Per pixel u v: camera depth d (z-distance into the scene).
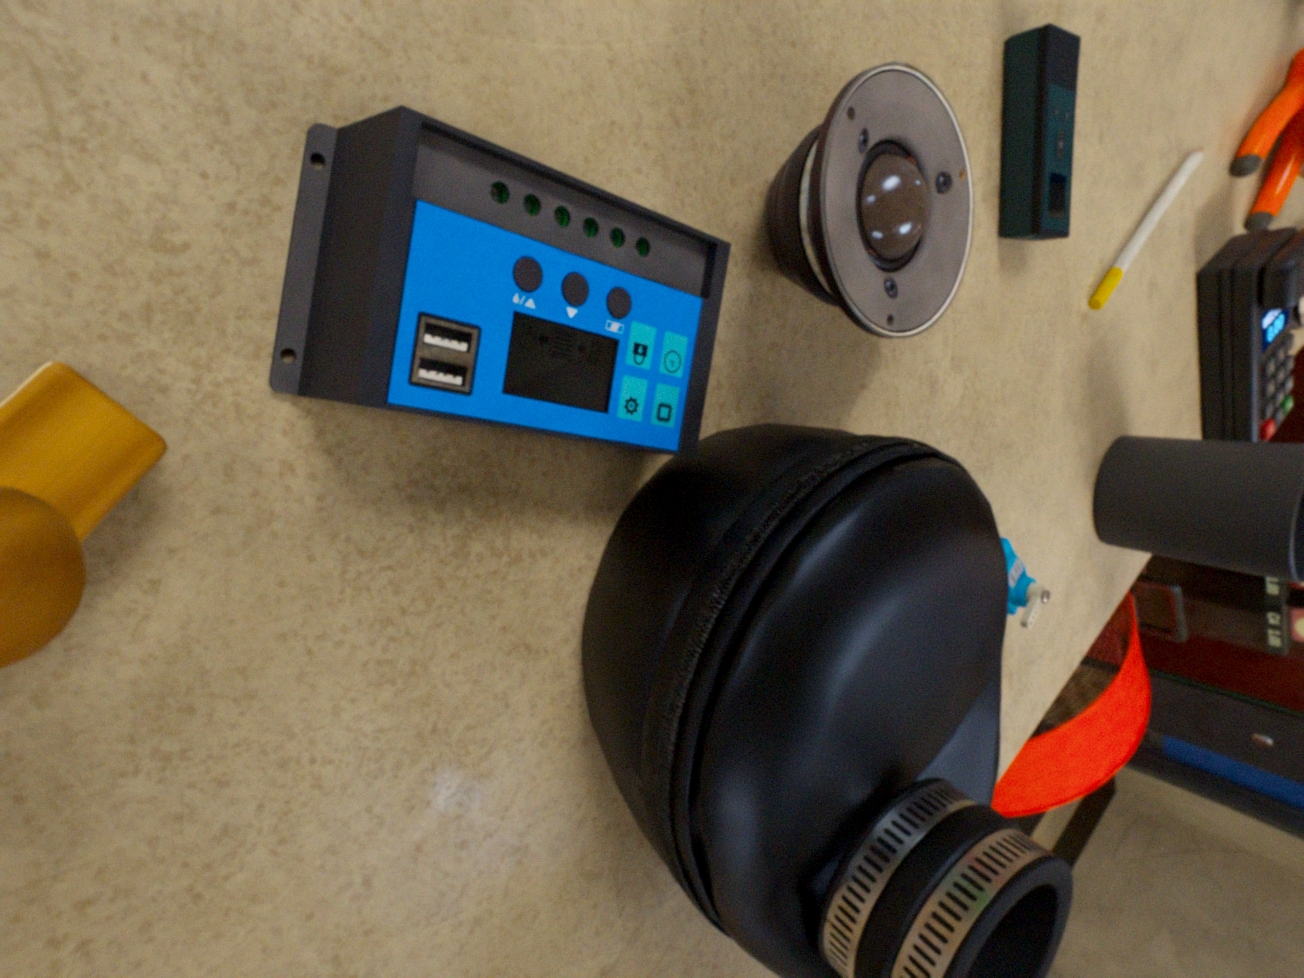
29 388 0.144
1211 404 0.620
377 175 0.175
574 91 0.233
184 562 0.184
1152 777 3.151
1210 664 1.910
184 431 0.181
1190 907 2.913
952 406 0.387
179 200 0.174
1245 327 0.576
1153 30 0.479
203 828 0.193
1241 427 0.613
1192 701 1.892
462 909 0.244
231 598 0.191
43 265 0.160
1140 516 0.487
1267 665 1.862
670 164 0.259
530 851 0.258
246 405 0.188
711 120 0.268
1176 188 0.518
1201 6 0.511
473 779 0.241
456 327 0.185
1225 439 0.626
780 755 0.207
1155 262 0.532
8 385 0.159
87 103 0.162
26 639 0.106
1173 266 0.554
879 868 0.232
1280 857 2.955
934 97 0.272
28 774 0.170
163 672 0.184
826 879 0.250
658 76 0.252
